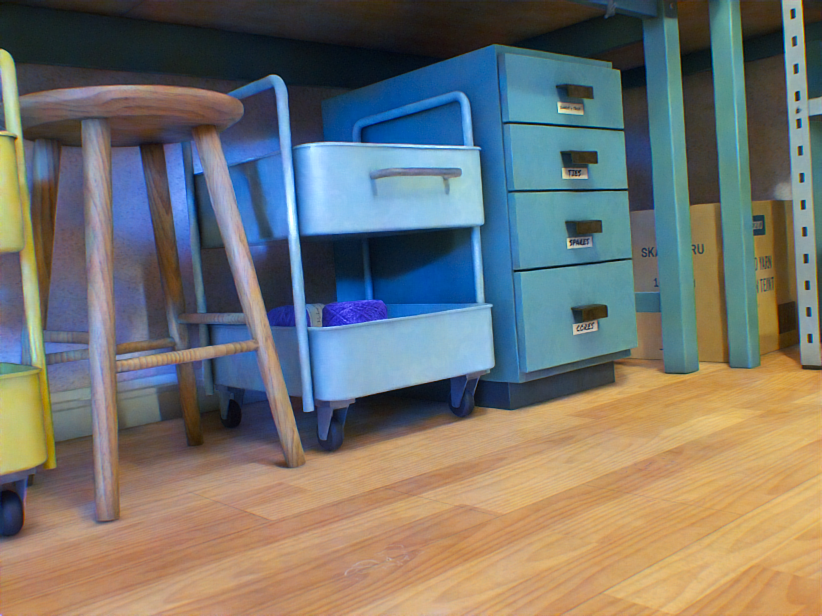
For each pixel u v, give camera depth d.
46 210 1.112
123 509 0.993
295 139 1.788
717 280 1.722
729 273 1.639
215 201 1.107
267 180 1.212
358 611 0.654
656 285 1.825
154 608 0.691
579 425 1.252
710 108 2.146
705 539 0.748
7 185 0.865
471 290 1.434
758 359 1.648
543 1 1.570
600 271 1.491
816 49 1.856
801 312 1.571
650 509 0.842
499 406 1.425
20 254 0.918
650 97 1.620
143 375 1.562
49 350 1.450
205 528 0.895
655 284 1.827
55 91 0.960
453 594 0.672
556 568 0.709
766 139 2.045
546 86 1.396
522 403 1.426
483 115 1.374
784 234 1.876
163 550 0.834
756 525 0.772
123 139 1.166
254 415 1.551
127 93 0.968
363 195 1.173
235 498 1.003
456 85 1.413
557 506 0.876
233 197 1.114
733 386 1.462
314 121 1.820
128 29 1.468
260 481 1.073
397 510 0.906
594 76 1.484
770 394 1.367
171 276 1.254
